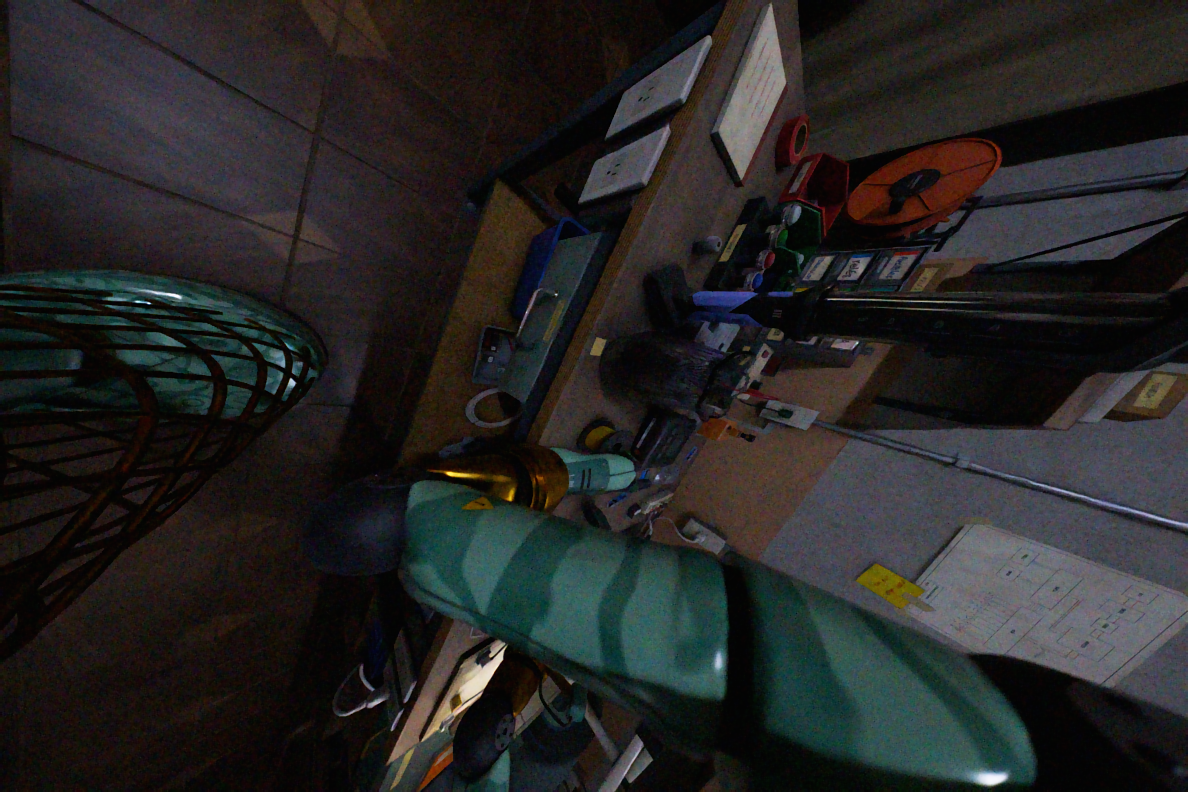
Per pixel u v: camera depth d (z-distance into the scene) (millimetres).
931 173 505
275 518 850
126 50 421
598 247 338
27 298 319
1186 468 380
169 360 485
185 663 880
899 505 551
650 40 892
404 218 714
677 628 65
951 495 510
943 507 514
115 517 638
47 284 380
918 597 515
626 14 816
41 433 527
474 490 118
